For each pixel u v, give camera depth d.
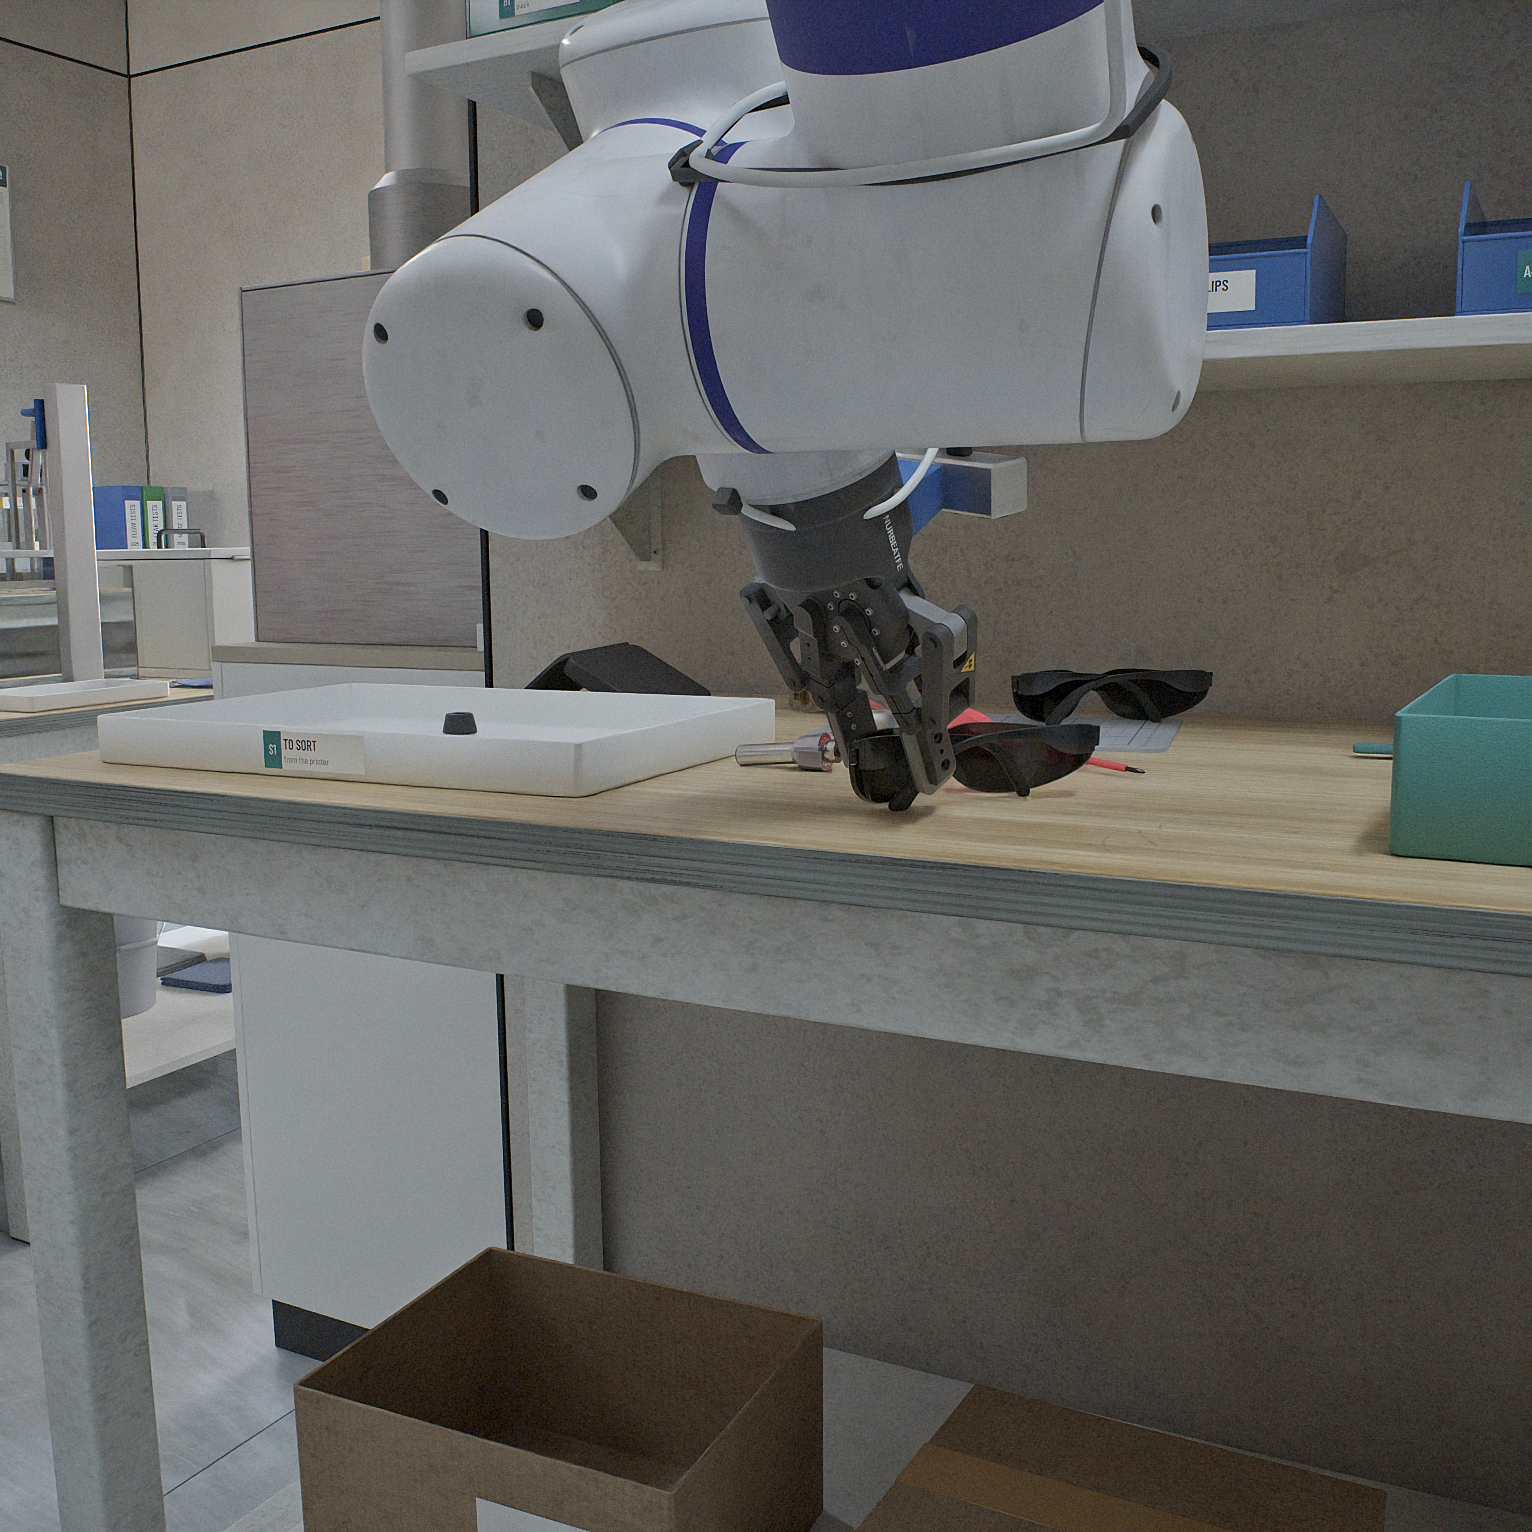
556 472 0.480
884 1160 1.368
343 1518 1.050
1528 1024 0.560
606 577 1.424
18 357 4.852
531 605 1.468
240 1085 1.889
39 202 4.878
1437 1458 1.175
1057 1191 1.295
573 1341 1.242
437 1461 1.006
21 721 2.174
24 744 2.194
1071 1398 1.314
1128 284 0.413
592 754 0.812
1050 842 0.678
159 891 0.893
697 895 0.721
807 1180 1.408
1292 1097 1.193
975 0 0.378
